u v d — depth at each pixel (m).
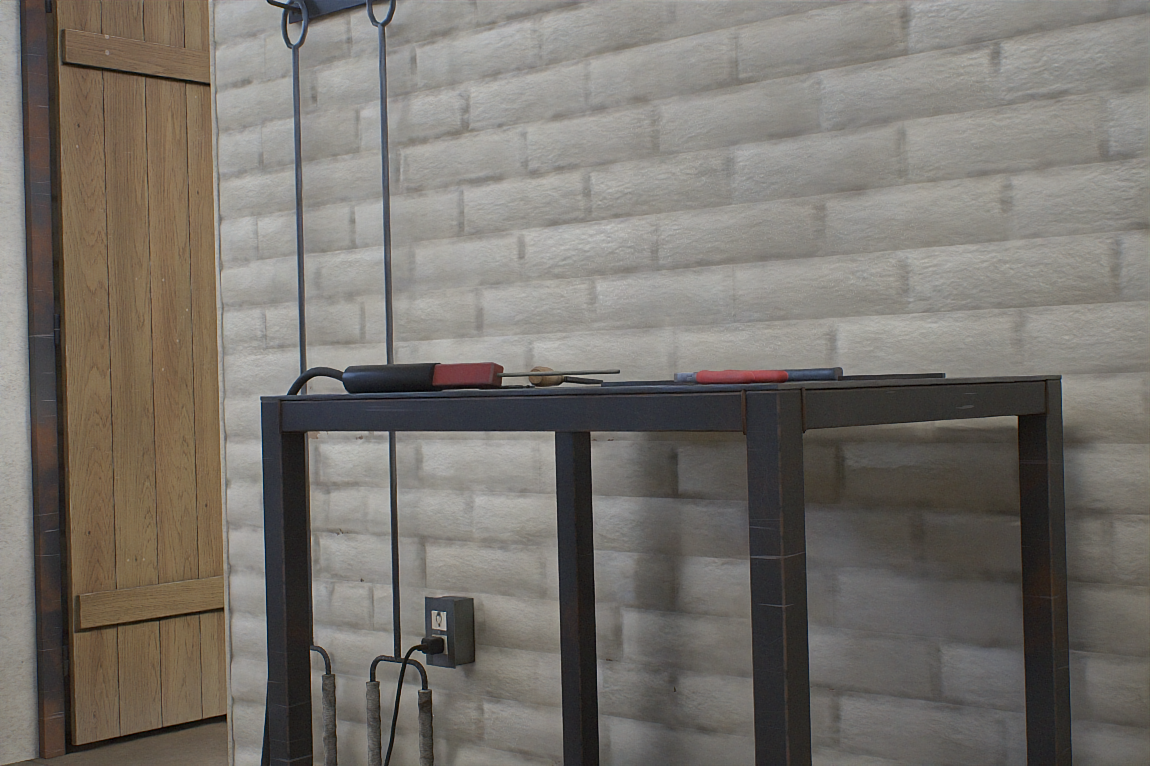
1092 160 1.995
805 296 2.274
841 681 2.245
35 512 3.900
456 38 2.744
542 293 2.616
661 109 2.448
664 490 2.453
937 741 2.147
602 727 2.549
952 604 2.129
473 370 1.936
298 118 2.993
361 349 2.922
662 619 2.460
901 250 2.177
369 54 2.899
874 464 2.204
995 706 2.095
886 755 2.204
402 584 2.861
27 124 3.896
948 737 2.136
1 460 3.854
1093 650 2.004
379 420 1.925
